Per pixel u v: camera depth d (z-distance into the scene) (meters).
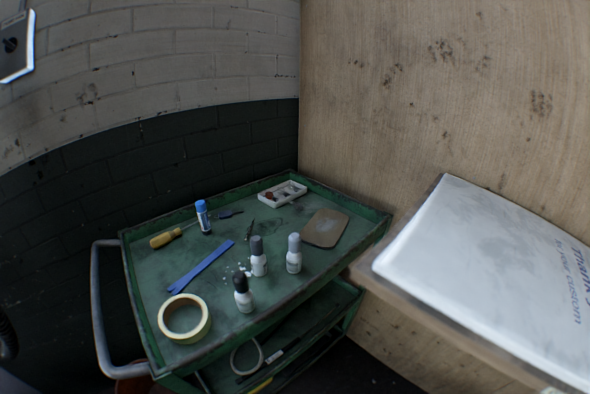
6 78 0.118
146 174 0.505
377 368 0.813
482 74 0.281
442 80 0.362
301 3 0.543
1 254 0.209
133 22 0.311
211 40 0.466
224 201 0.655
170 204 0.587
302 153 0.821
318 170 0.786
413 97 0.436
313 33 0.570
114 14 0.267
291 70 0.679
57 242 0.359
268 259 0.464
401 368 0.732
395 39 0.401
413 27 0.351
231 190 0.661
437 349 0.558
